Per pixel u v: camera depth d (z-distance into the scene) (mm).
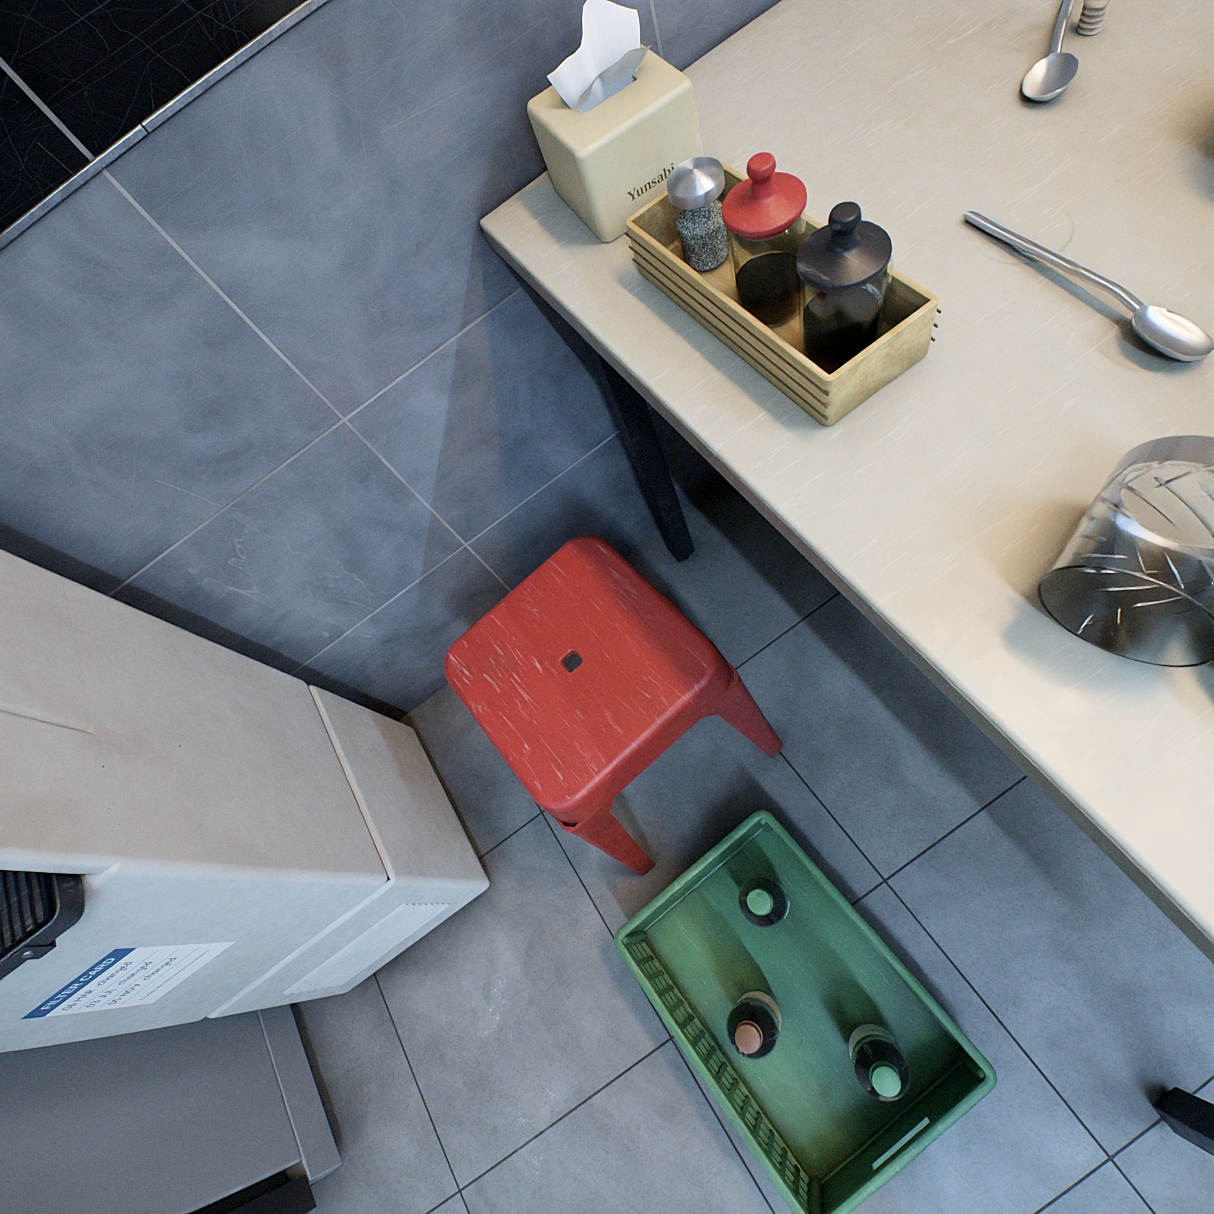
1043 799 992
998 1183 842
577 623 819
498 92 634
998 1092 879
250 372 699
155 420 682
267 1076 1030
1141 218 483
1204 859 334
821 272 420
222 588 882
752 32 698
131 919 594
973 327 488
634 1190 950
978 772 1030
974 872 982
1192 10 546
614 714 760
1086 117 532
